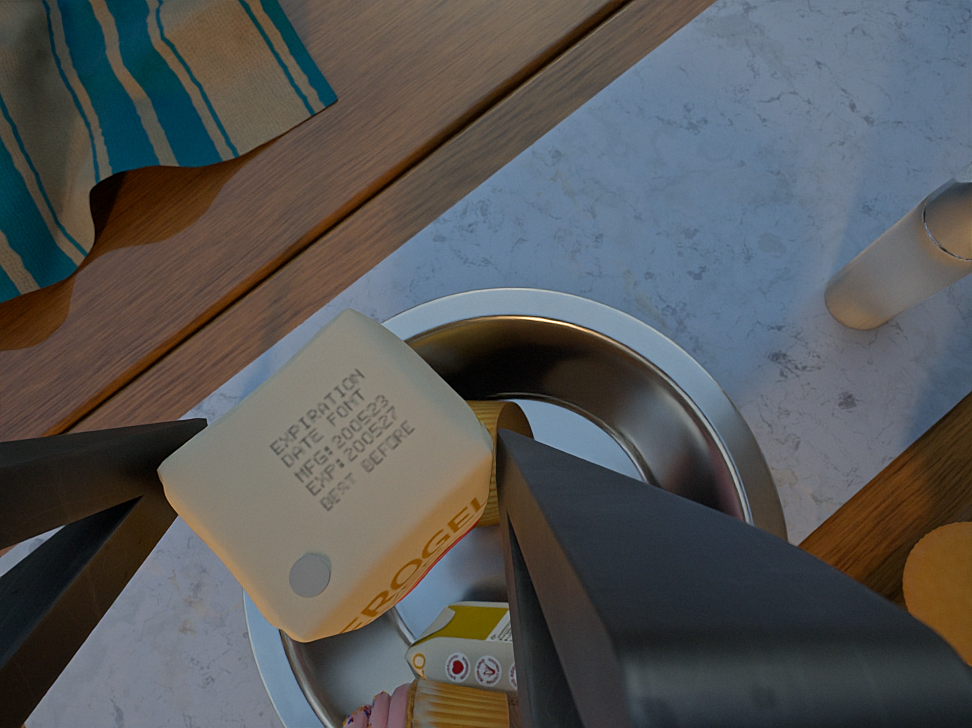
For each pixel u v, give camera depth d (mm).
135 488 91
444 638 239
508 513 88
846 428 310
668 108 365
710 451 241
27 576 80
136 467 90
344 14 405
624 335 249
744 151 353
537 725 66
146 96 401
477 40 390
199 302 363
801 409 315
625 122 366
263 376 348
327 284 358
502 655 217
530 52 384
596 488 67
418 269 355
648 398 264
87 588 83
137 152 362
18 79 372
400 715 185
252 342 354
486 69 384
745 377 321
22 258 359
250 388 347
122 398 353
